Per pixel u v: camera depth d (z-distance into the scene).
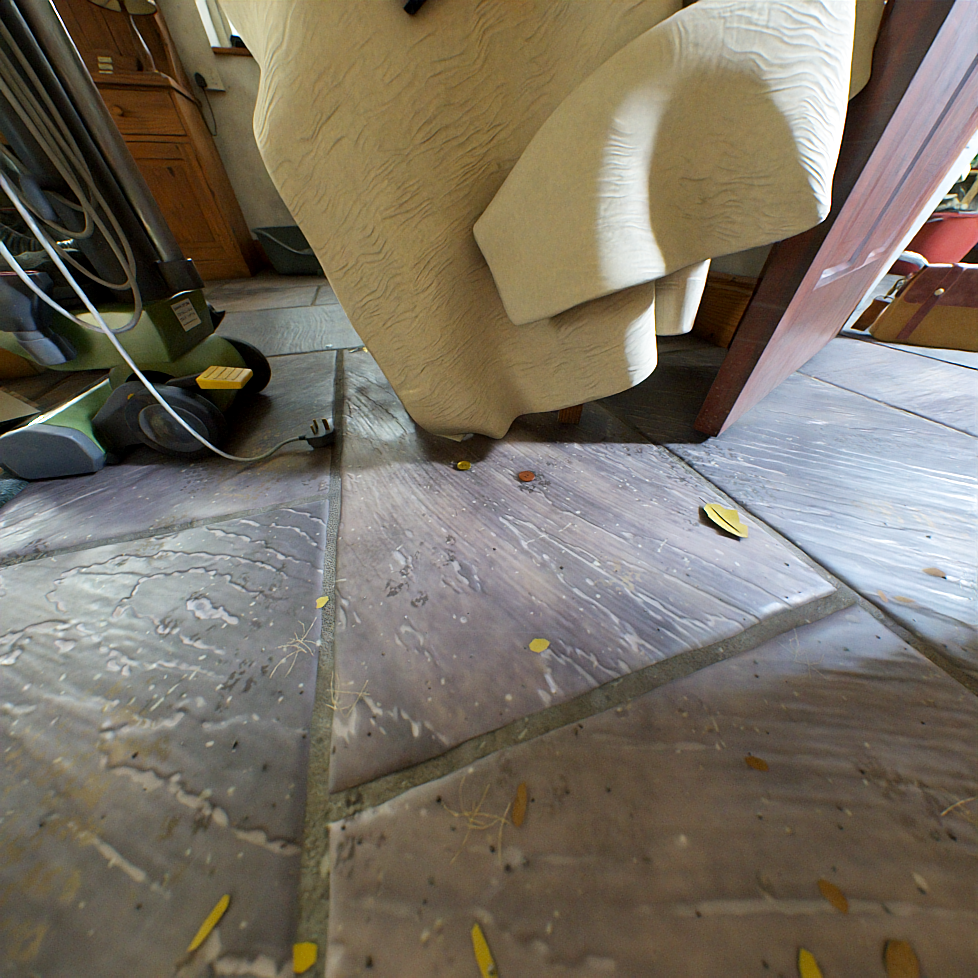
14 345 0.473
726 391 0.540
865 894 0.207
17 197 0.394
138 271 0.482
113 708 0.290
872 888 0.209
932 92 0.390
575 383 0.500
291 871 0.217
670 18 0.275
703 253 0.387
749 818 0.233
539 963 0.189
